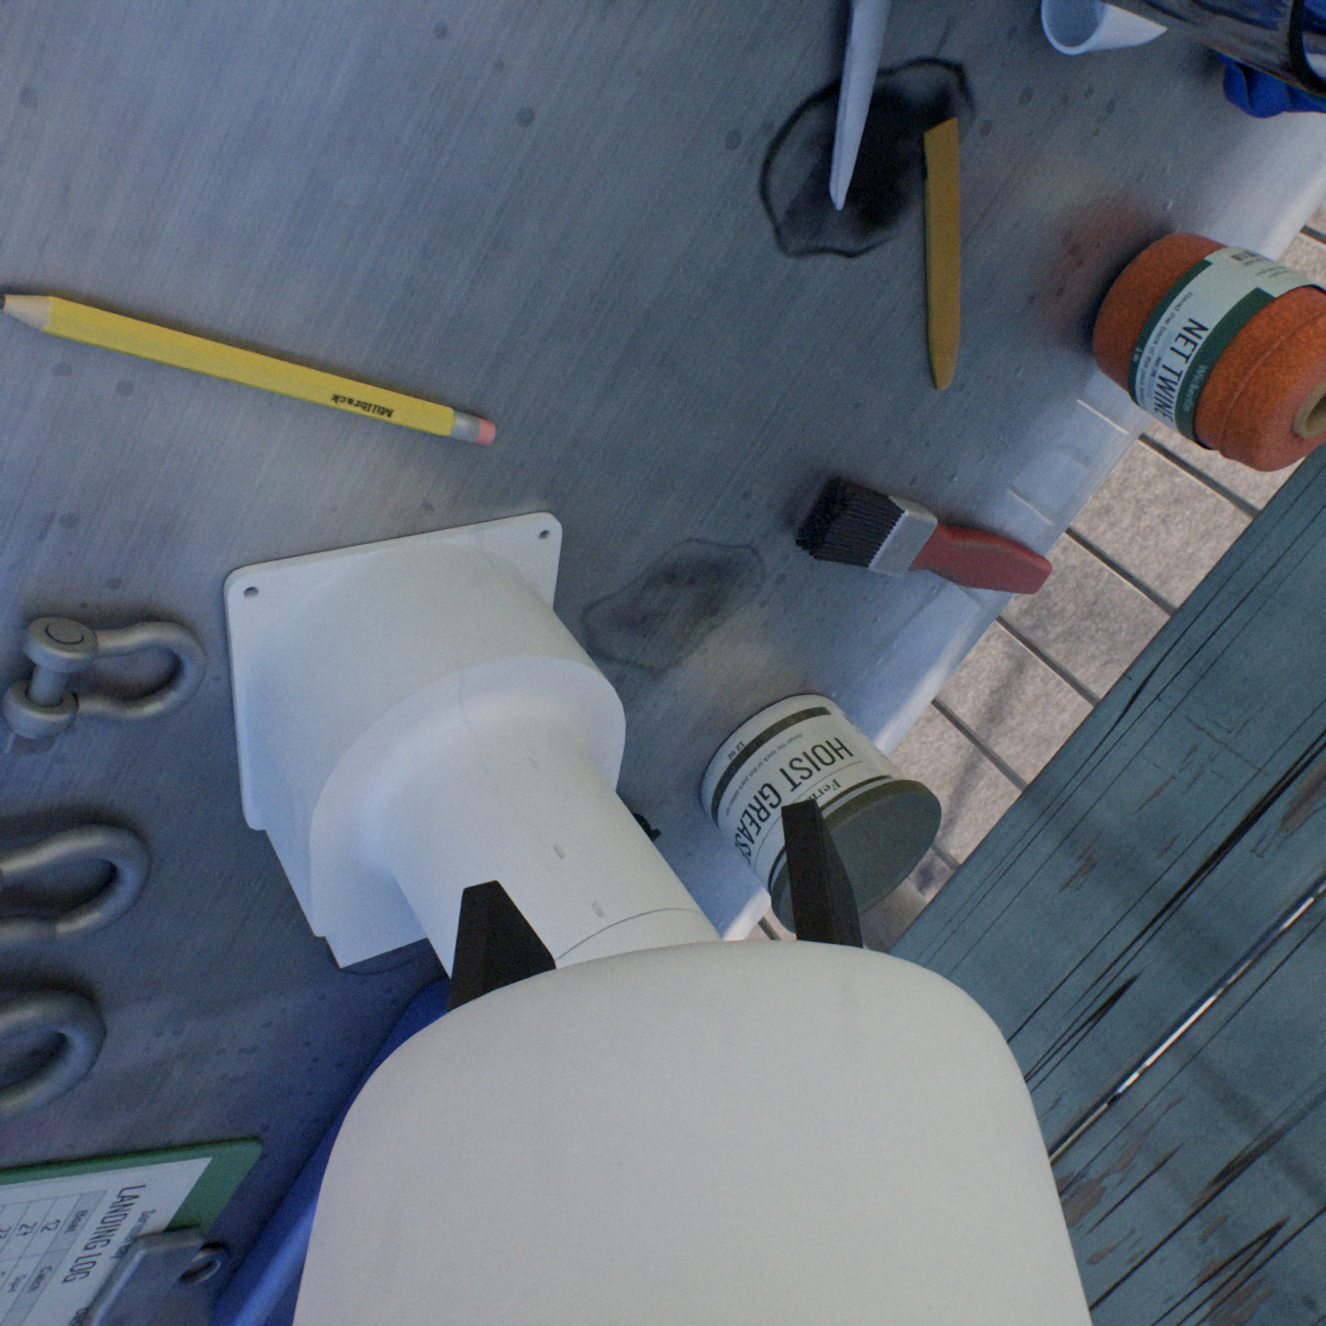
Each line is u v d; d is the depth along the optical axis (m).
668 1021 0.109
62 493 0.373
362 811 0.420
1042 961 0.695
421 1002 0.639
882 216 0.476
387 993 0.636
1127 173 0.536
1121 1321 0.642
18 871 0.434
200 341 0.360
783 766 0.628
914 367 0.543
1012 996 0.704
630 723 0.599
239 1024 0.587
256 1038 0.601
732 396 0.495
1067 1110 0.674
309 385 0.383
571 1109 0.105
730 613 0.585
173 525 0.400
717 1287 0.091
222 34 0.318
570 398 0.453
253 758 0.467
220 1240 0.706
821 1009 0.110
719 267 0.451
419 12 0.340
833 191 0.447
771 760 0.632
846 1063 0.106
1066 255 0.549
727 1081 0.104
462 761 0.406
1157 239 0.576
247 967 0.563
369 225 0.371
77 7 0.298
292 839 0.441
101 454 0.372
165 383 0.368
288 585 0.432
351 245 0.372
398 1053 0.125
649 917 0.366
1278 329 0.516
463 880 0.384
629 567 0.527
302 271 0.369
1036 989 0.695
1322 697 0.614
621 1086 0.105
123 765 0.451
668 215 0.425
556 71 0.371
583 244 0.414
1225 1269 0.611
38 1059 0.528
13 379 0.345
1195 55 0.512
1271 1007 0.613
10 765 0.425
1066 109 0.492
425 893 0.397
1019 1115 0.111
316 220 0.361
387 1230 0.106
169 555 0.406
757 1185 0.097
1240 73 0.511
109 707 0.417
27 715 0.394
